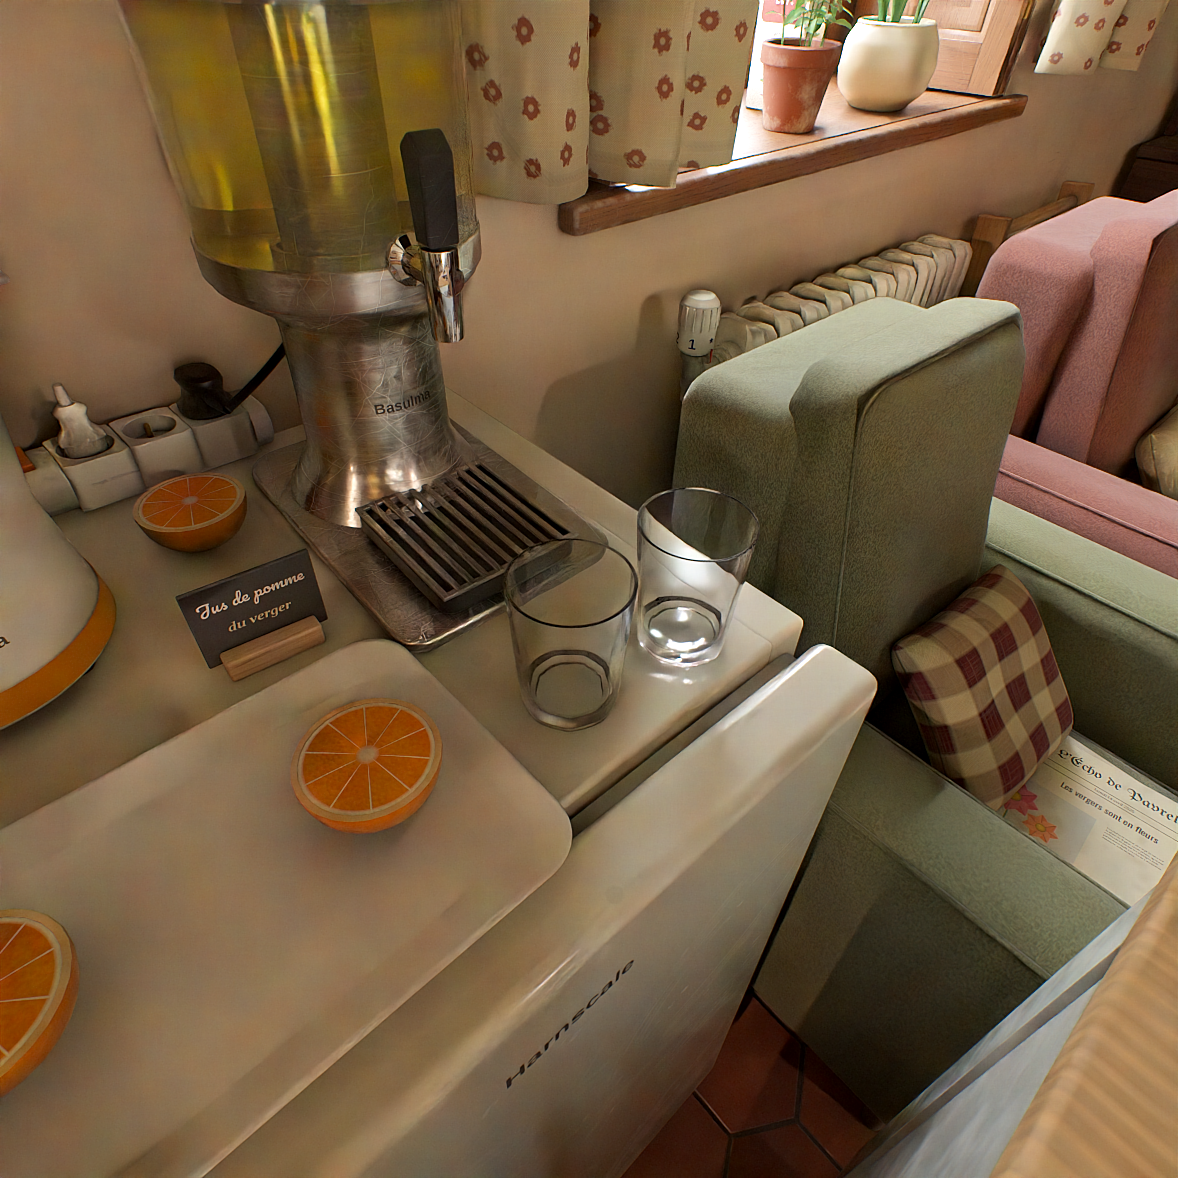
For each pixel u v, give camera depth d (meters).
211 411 0.609
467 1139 0.373
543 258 0.836
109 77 0.515
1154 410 1.200
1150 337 1.078
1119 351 1.089
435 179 0.370
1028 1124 0.265
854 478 0.708
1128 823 0.856
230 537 0.540
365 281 0.423
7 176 0.507
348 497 0.547
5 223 0.518
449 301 0.408
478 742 0.414
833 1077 1.049
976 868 0.645
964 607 0.848
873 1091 0.846
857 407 0.678
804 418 0.701
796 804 0.494
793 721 0.450
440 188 0.374
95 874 0.361
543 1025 0.361
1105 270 1.050
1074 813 0.864
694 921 0.468
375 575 0.511
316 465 0.555
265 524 0.576
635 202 0.843
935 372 0.717
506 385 0.896
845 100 1.271
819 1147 0.992
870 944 0.722
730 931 0.571
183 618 0.499
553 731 0.436
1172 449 1.156
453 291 0.406
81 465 0.557
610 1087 0.566
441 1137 0.342
